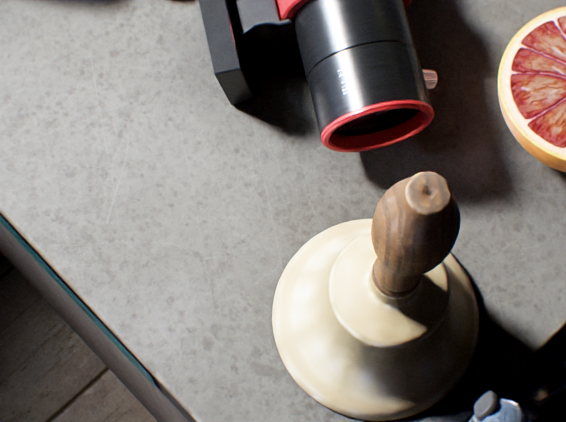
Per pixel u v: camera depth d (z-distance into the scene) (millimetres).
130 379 1078
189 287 479
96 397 1361
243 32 481
